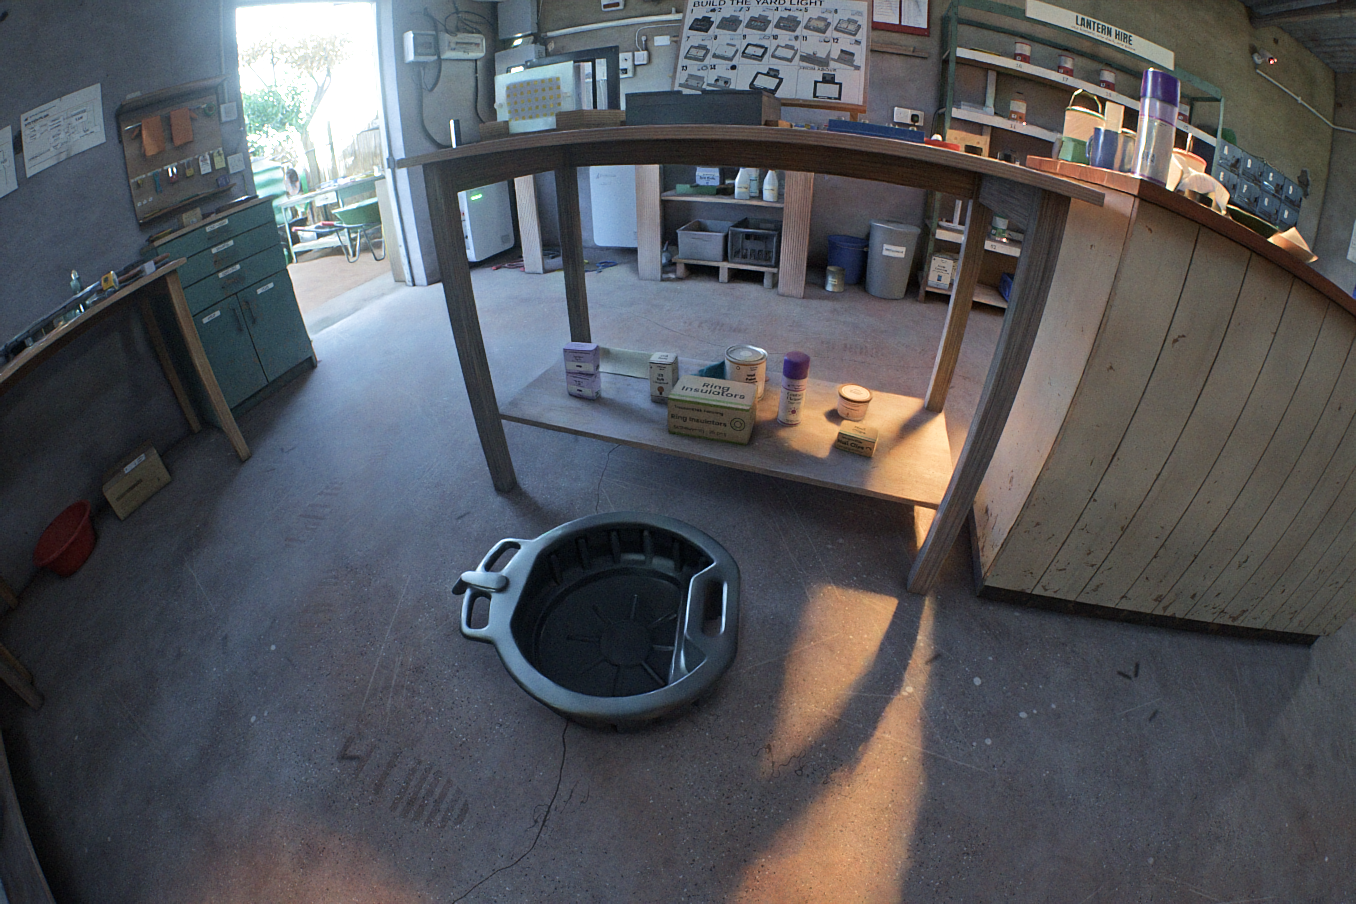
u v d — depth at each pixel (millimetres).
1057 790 613
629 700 691
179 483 1307
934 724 771
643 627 967
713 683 720
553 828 641
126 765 489
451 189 848
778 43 842
